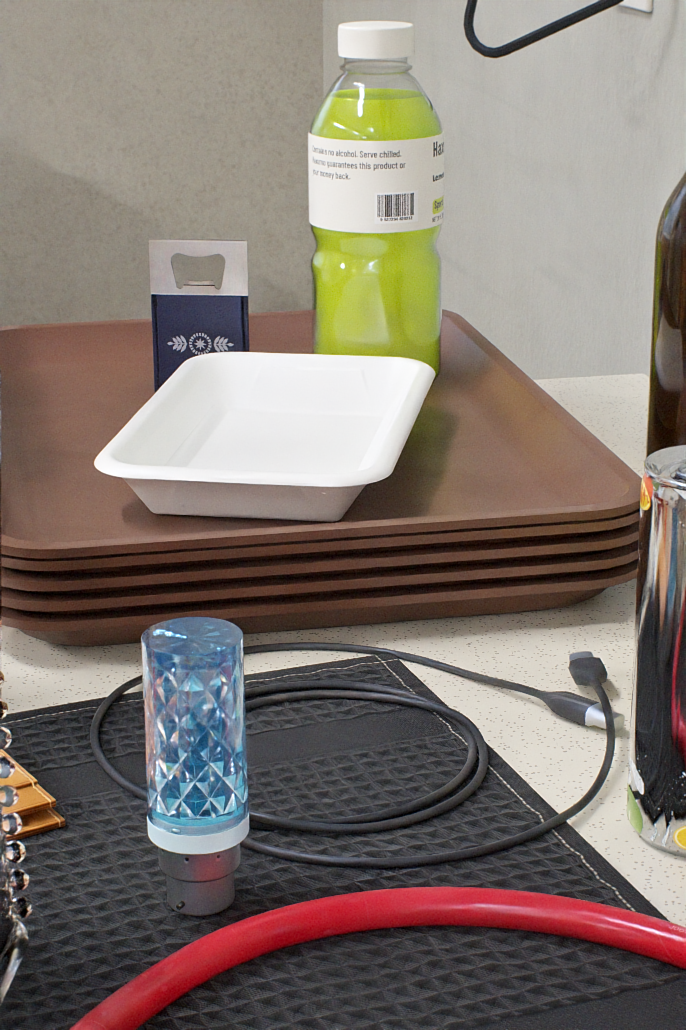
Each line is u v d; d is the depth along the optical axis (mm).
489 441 1024
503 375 1085
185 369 1048
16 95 2337
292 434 1027
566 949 619
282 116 2405
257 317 1212
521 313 1620
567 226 1482
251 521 907
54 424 1059
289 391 1069
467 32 1284
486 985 600
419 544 858
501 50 1271
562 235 1496
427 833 692
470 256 1769
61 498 941
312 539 838
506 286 1659
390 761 746
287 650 855
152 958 616
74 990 600
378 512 918
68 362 1182
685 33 1219
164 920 638
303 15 2372
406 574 854
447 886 657
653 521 650
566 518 858
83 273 2419
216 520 909
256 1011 588
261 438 1021
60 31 2324
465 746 758
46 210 2387
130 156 2385
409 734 768
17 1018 586
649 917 614
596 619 886
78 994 598
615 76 1352
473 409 1081
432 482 960
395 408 1010
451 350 1175
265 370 1073
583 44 1415
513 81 1597
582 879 661
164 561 829
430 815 701
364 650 849
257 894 653
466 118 1750
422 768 740
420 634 871
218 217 2429
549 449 988
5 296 2410
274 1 2360
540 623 882
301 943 624
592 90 1403
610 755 737
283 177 2429
